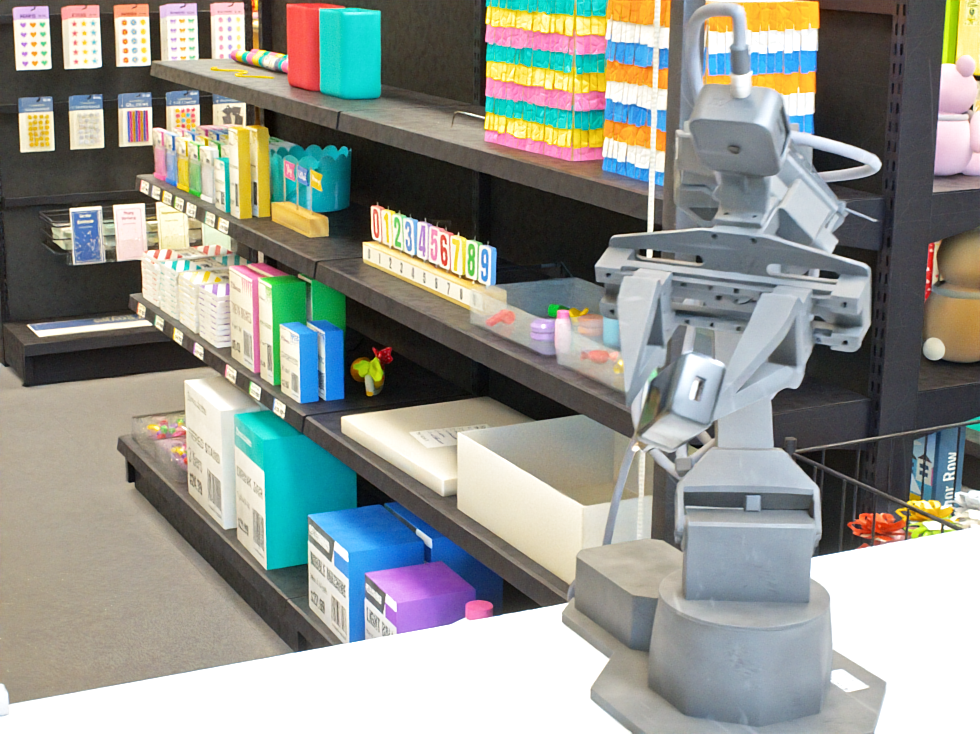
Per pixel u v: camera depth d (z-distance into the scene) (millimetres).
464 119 3062
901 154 2244
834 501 2486
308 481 3499
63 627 3582
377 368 3389
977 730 1204
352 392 3449
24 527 4160
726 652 1181
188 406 3890
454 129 2919
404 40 3621
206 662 3424
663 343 949
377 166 3819
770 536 1203
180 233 5529
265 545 3494
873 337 2327
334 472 3520
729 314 947
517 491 2584
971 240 2489
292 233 3498
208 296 3816
